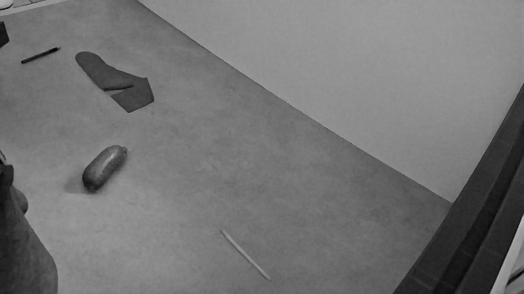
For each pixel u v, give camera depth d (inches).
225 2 59.45
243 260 36.02
